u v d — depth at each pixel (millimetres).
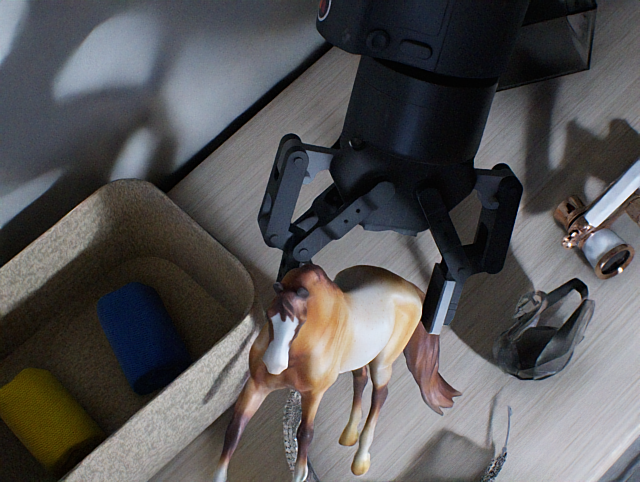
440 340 1111
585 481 1051
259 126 1214
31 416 1052
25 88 1005
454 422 1079
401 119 844
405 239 1154
